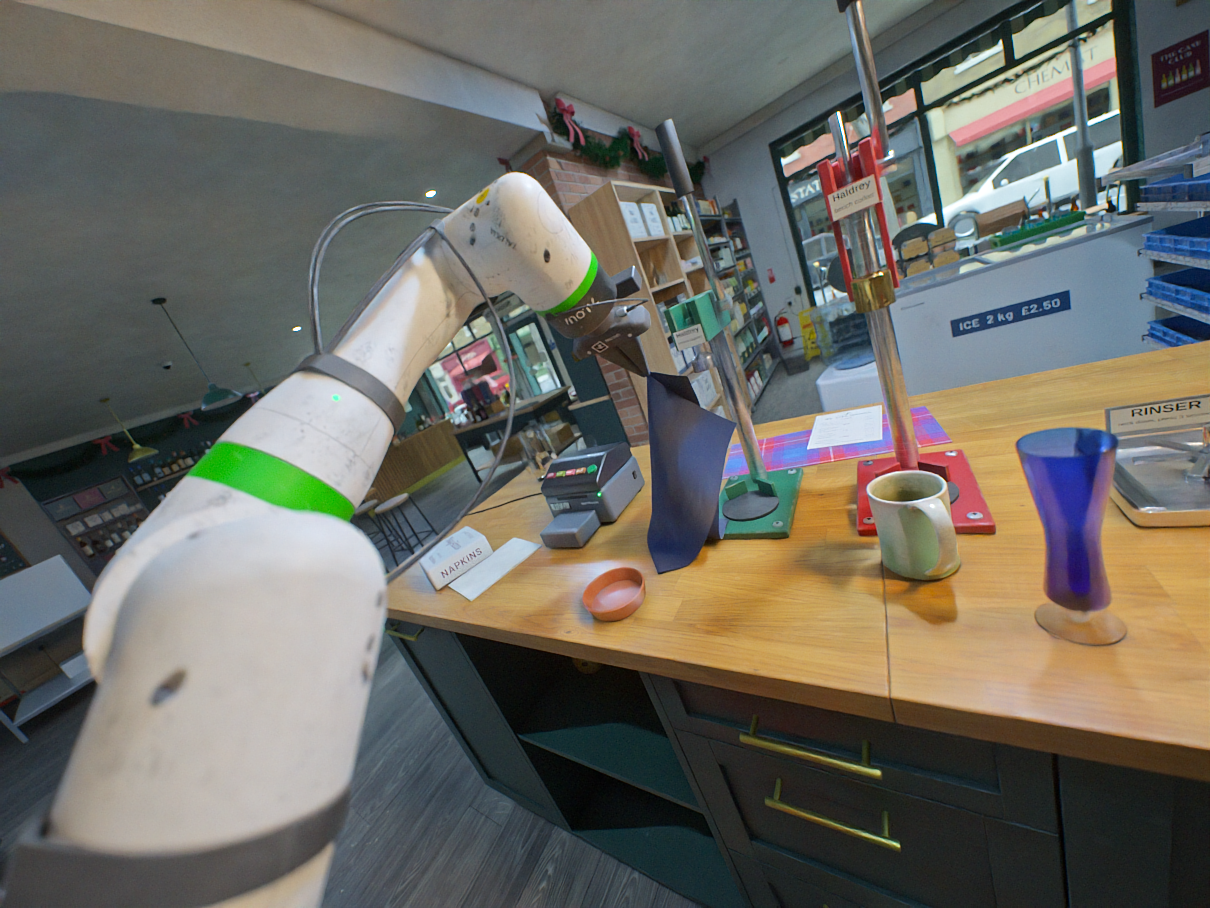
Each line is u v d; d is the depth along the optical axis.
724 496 0.892
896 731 0.472
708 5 2.517
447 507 5.559
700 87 3.549
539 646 0.745
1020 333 2.330
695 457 0.706
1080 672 0.366
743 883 0.795
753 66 3.561
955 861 0.508
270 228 2.927
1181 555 0.421
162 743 0.143
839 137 0.517
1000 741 0.373
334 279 4.380
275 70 1.449
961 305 2.412
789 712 0.547
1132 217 2.026
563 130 2.737
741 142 4.967
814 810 0.605
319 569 0.178
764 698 0.549
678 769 0.847
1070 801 0.392
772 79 3.990
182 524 0.233
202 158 2.051
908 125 4.206
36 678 5.359
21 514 5.488
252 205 2.587
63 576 3.999
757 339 4.815
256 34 1.382
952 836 0.484
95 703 0.154
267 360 6.467
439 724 1.941
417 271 0.462
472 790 1.557
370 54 1.722
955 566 0.509
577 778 1.230
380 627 0.214
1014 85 3.739
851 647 0.478
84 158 1.763
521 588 0.903
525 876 1.224
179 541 0.217
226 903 0.139
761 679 0.496
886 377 0.685
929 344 2.567
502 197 0.409
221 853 0.140
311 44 1.528
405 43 1.877
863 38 0.502
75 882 0.127
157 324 3.626
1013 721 0.359
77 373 3.889
